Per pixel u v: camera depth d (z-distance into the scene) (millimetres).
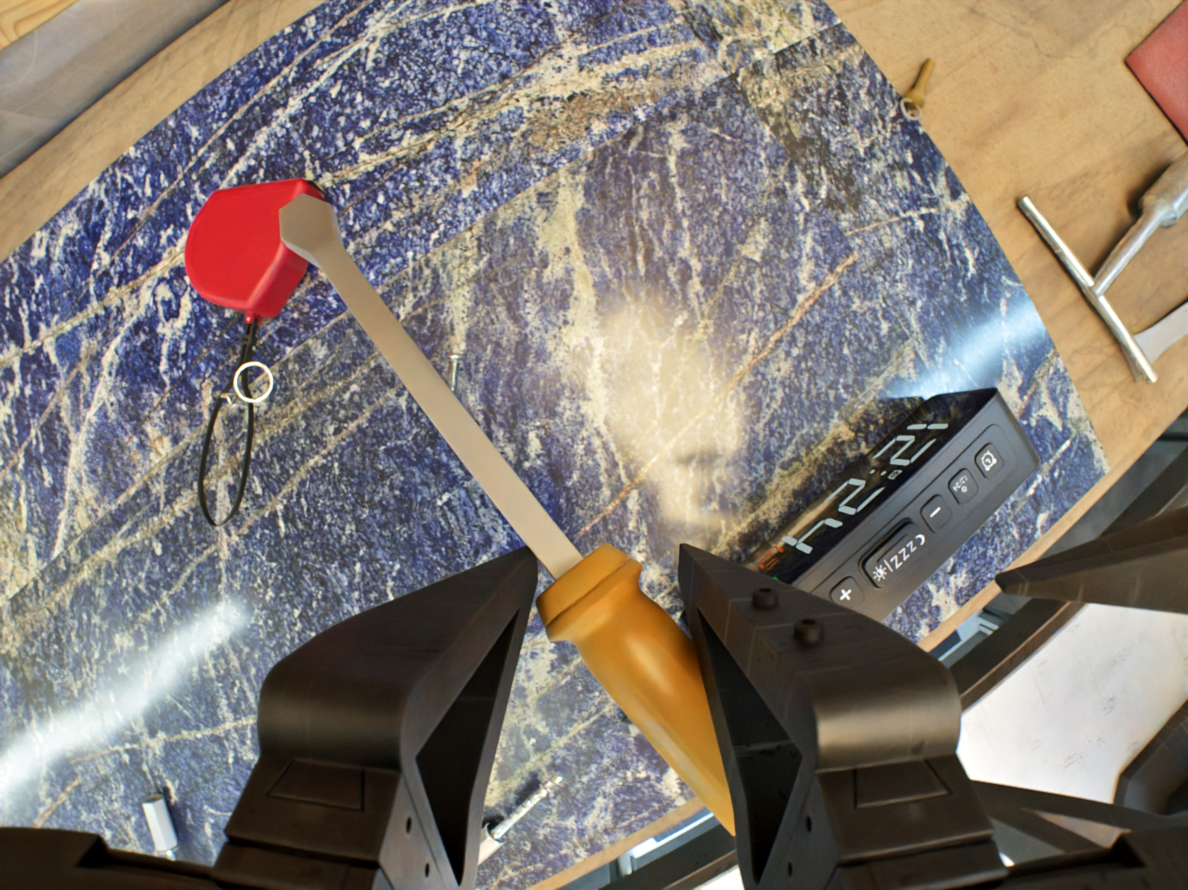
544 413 320
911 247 326
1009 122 329
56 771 312
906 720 66
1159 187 311
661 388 322
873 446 327
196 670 315
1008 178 329
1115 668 339
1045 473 332
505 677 116
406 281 316
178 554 313
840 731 66
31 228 306
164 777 315
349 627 86
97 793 313
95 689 312
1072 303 333
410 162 314
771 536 326
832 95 322
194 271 279
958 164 328
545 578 322
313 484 316
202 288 280
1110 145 332
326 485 316
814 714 67
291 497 316
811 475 326
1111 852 54
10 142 292
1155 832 53
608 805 326
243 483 298
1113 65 332
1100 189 332
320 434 316
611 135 318
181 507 313
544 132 317
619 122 318
